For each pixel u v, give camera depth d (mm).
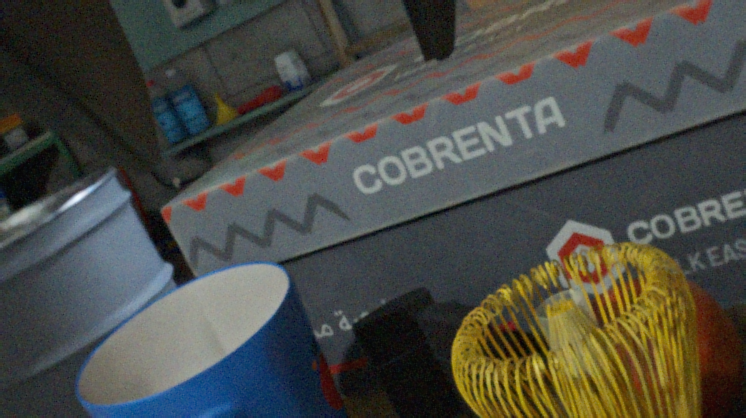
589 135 389
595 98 381
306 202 456
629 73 371
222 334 391
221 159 3274
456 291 450
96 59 84
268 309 379
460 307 384
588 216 409
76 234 2236
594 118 385
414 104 418
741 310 394
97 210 2314
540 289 433
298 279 483
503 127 402
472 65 443
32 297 2193
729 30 349
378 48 2864
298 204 458
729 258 391
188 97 3100
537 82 388
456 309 384
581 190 405
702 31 353
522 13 530
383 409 474
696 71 360
